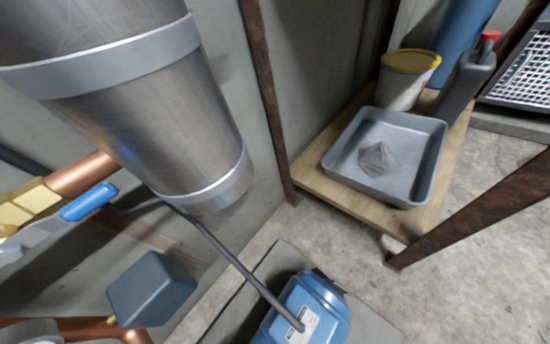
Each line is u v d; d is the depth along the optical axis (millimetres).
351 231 642
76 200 135
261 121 438
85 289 283
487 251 551
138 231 311
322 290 358
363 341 427
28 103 172
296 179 576
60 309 268
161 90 118
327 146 654
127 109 114
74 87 97
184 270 297
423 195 440
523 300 472
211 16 260
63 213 130
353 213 489
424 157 562
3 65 90
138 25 97
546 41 612
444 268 538
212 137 165
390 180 524
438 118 612
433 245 366
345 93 782
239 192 230
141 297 227
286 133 548
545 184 190
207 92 149
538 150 757
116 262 304
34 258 221
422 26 1067
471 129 882
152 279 240
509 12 857
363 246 606
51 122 187
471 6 740
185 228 392
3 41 81
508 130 810
